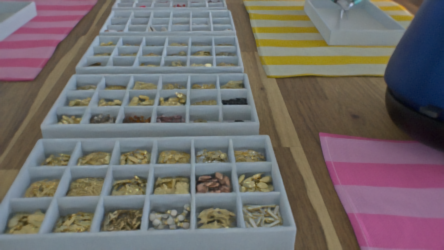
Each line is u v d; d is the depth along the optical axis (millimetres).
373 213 346
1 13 818
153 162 371
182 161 389
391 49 686
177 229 325
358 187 375
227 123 428
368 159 413
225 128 429
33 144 432
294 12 867
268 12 860
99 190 353
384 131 464
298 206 355
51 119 440
